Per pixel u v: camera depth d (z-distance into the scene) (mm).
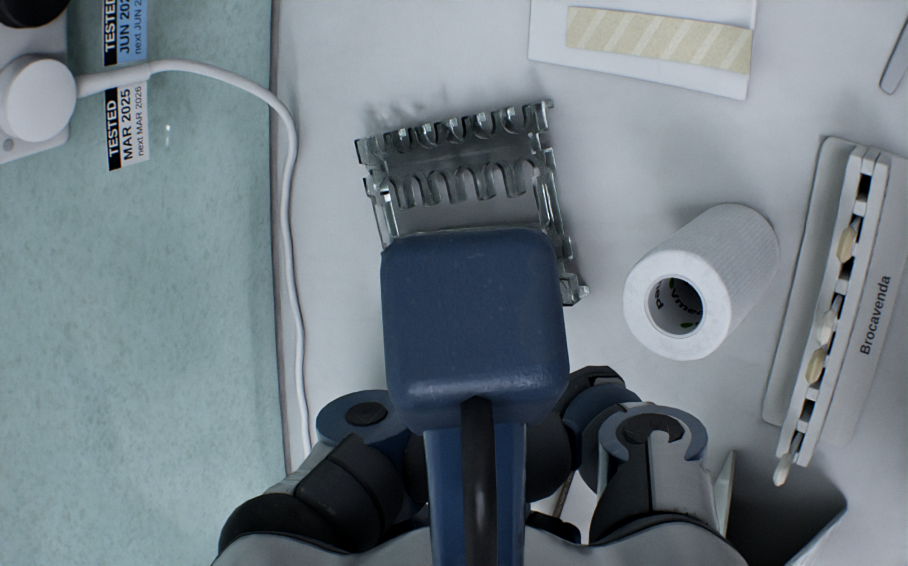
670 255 267
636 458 165
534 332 72
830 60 273
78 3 332
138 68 335
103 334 420
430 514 91
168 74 401
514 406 73
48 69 284
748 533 371
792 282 316
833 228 292
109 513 460
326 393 541
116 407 444
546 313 73
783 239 313
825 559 346
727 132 312
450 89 390
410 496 165
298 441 586
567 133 359
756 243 293
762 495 359
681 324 284
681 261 265
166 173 425
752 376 343
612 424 180
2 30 276
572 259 382
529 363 71
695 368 360
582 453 186
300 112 462
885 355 299
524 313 73
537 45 347
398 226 444
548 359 72
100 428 437
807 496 343
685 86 312
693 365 360
